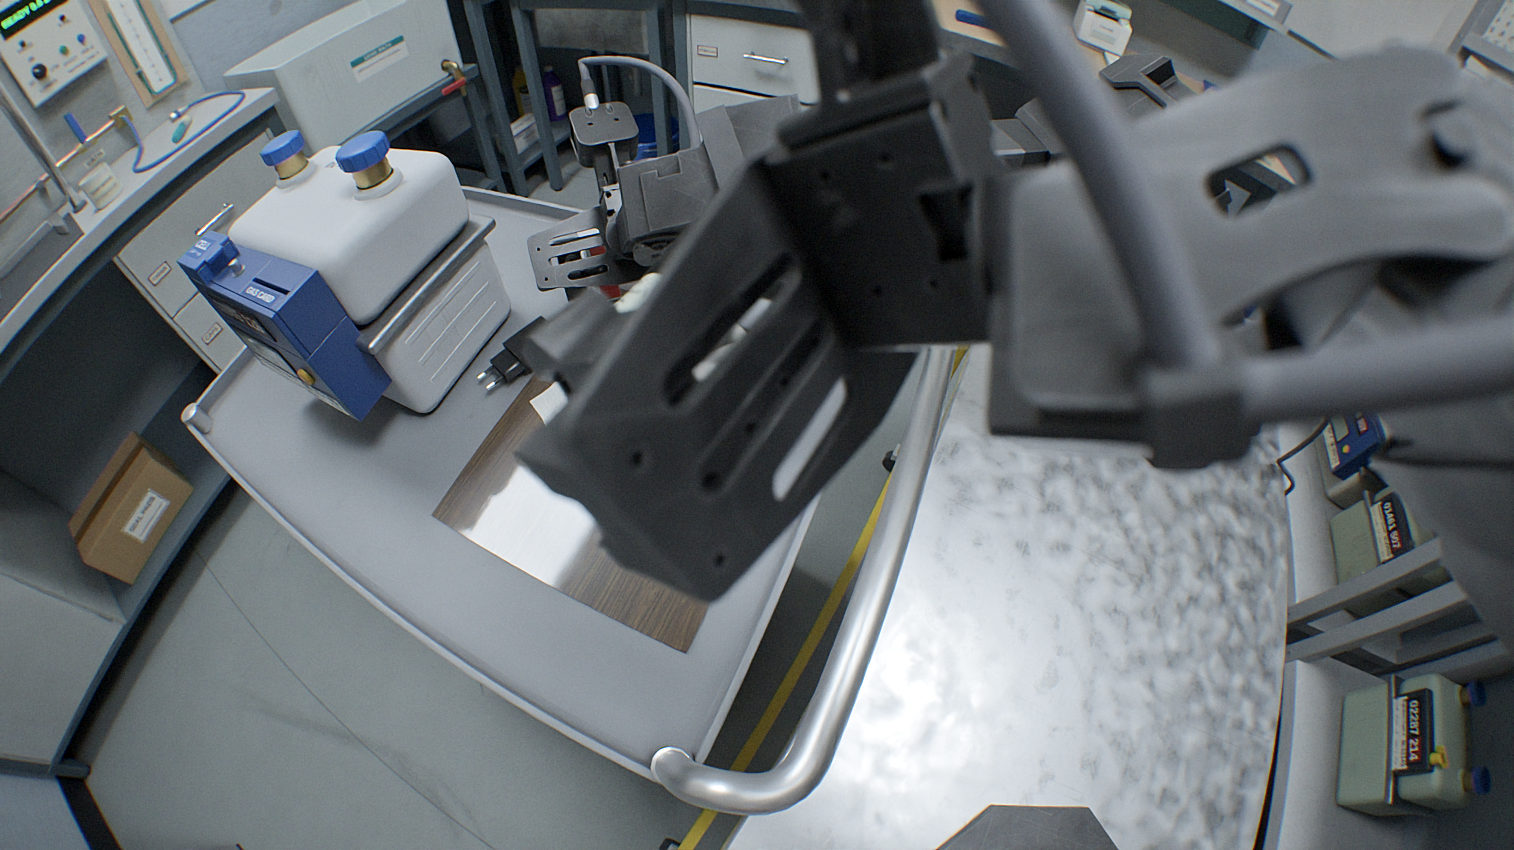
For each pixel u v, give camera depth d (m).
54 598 0.635
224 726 0.869
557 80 1.938
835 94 0.072
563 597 0.353
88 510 0.831
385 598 0.343
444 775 0.894
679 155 0.277
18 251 0.560
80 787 0.634
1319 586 0.566
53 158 0.623
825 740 0.228
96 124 0.713
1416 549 0.347
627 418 0.073
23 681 0.532
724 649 0.335
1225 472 0.448
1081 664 0.354
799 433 0.099
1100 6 0.929
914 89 0.065
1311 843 0.343
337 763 0.874
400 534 0.374
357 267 0.306
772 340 0.093
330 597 1.096
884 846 0.290
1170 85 0.230
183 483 1.041
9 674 0.498
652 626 0.342
